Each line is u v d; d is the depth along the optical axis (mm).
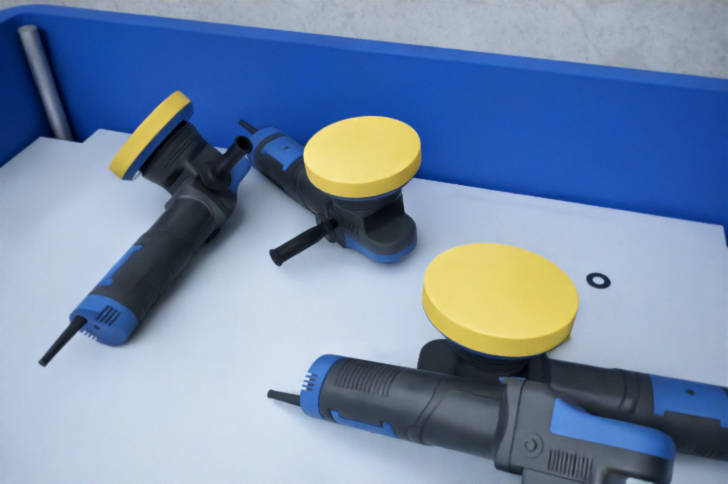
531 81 661
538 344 416
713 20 630
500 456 385
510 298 441
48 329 589
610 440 358
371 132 604
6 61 779
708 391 469
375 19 724
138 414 519
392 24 722
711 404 460
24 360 562
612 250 661
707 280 627
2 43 768
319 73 724
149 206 726
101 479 477
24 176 773
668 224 692
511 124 696
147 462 487
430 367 491
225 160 611
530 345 415
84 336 582
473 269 466
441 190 743
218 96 780
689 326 583
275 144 728
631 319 590
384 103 723
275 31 732
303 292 621
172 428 509
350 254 661
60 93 847
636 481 471
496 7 680
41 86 812
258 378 545
